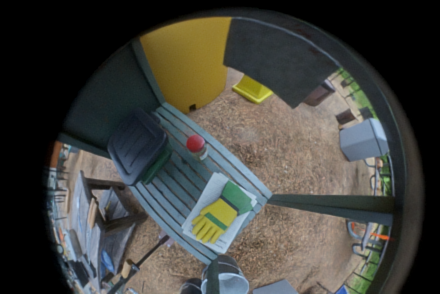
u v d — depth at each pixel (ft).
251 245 2.491
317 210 0.748
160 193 1.322
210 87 1.675
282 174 2.587
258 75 0.359
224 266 1.832
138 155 0.860
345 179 3.212
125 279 0.575
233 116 2.342
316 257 2.963
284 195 1.278
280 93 0.402
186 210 1.394
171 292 2.125
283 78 0.300
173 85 1.092
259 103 2.403
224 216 1.307
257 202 1.649
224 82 1.932
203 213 1.266
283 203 1.243
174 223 1.365
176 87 1.177
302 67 0.179
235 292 1.821
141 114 0.798
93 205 0.524
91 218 0.487
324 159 2.895
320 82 0.193
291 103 0.417
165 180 1.330
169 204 1.349
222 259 2.128
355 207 0.378
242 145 2.399
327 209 0.622
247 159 2.425
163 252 2.123
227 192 1.313
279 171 2.571
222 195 1.309
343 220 3.082
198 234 1.264
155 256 2.076
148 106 1.081
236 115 2.354
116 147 0.767
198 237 1.258
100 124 0.433
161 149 0.945
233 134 2.356
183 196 1.383
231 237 1.436
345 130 2.710
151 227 2.070
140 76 0.431
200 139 1.053
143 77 0.489
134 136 0.827
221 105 2.277
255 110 2.438
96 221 0.584
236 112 2.352
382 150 1.184
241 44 0.172
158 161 1.046
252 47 0.178
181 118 1.326
